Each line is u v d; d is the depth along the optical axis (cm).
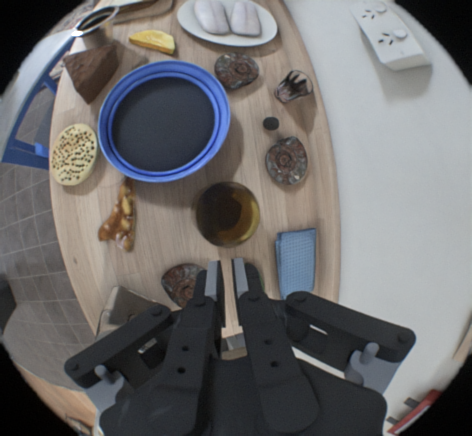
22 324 72.5
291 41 28.6
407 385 15.6
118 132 24.6
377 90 19.5
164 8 20.9
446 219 14.5
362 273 30.1
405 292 21.3
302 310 7.3
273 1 25.9
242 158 31.4
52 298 89.0
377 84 19.0
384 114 20.1
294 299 8.1
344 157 29.9
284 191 34.4
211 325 7.1
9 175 66.5
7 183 66.3
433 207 16.4
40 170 80.1
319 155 33.0
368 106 22.2
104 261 26.2
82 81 16.2
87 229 24.9
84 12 48.8
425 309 17.2
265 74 30.9
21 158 26.6
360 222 29.4
